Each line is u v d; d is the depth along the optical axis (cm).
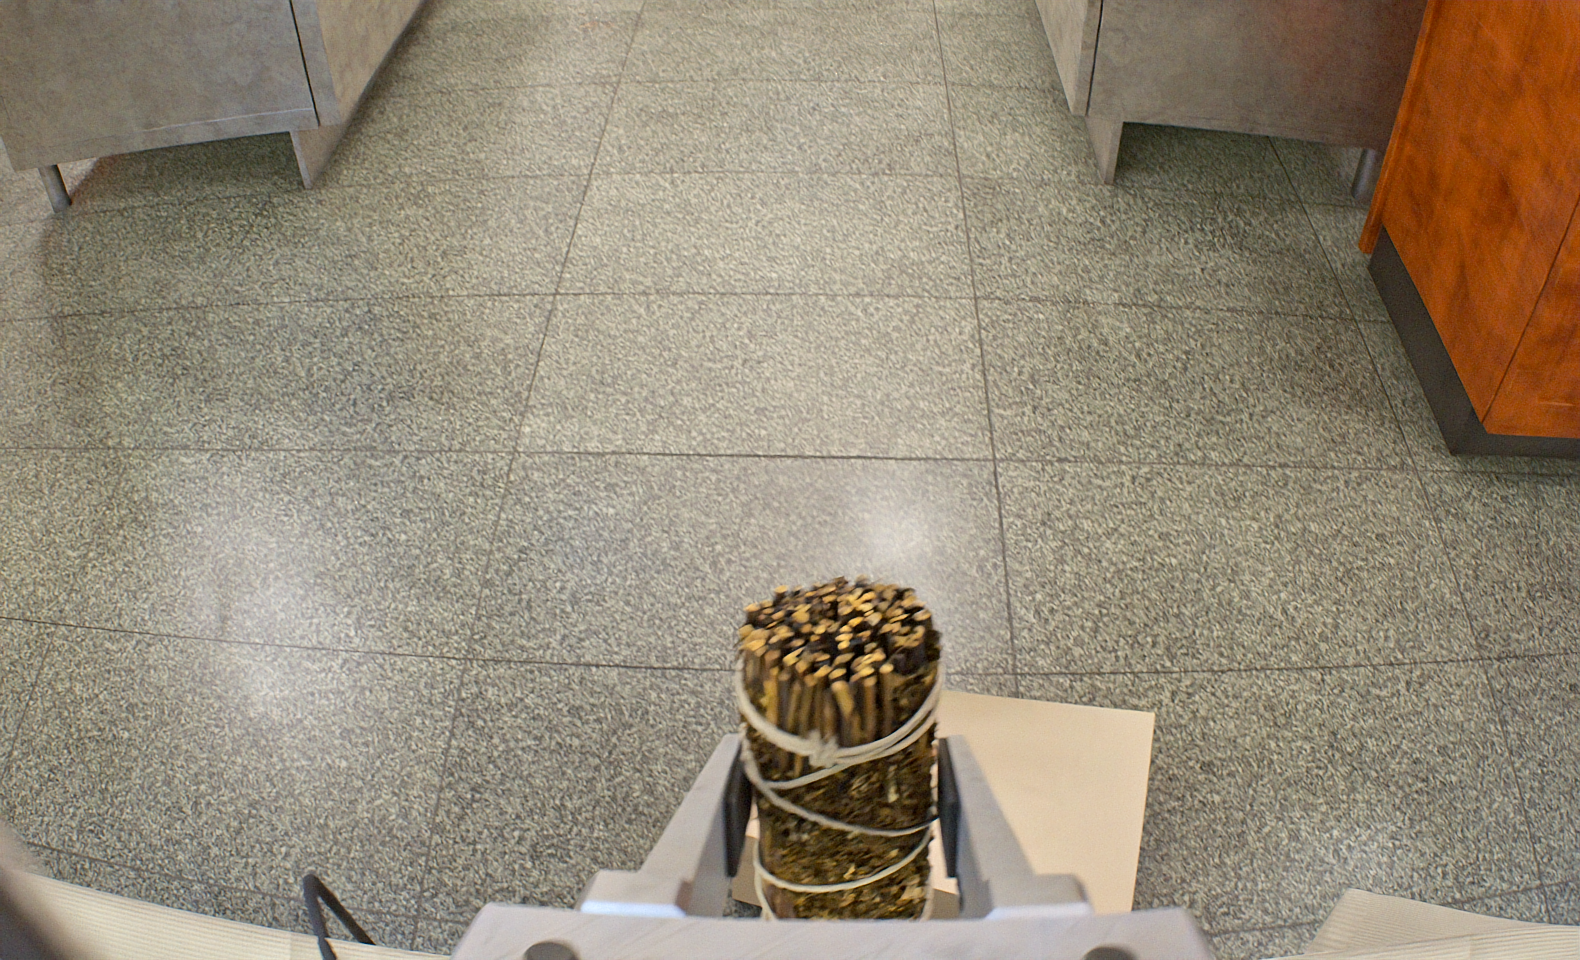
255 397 151.4
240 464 143.1
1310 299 165.3
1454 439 142.9
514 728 118.6
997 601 129.5
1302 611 127.9
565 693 121.6
